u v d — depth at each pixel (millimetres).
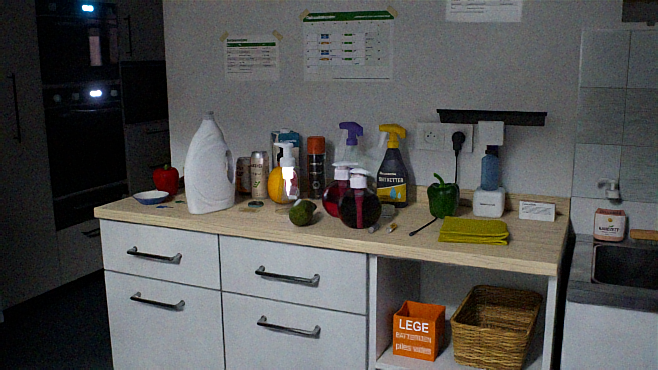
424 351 1571
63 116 3229
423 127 1814
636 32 1546
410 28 1785
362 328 1542
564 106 1656
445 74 1770
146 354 1864
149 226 1760
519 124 1594
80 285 3596
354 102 1898
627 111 1590
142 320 1843
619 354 1301
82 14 3361
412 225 1607
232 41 2029
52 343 2905
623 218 1592
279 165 1820
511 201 1749
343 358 1582
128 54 3719
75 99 3344
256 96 2033
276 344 1659
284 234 1561
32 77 3095
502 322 1747
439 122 1803
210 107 2114
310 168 1881
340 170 1668
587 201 1678
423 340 1568
